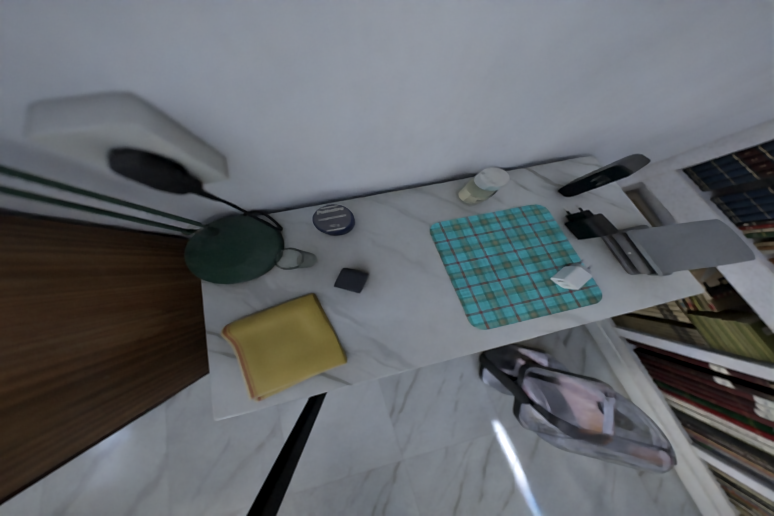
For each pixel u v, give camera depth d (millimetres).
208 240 269
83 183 173
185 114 130
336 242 295
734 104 294
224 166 171
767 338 519
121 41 90
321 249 291
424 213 312
